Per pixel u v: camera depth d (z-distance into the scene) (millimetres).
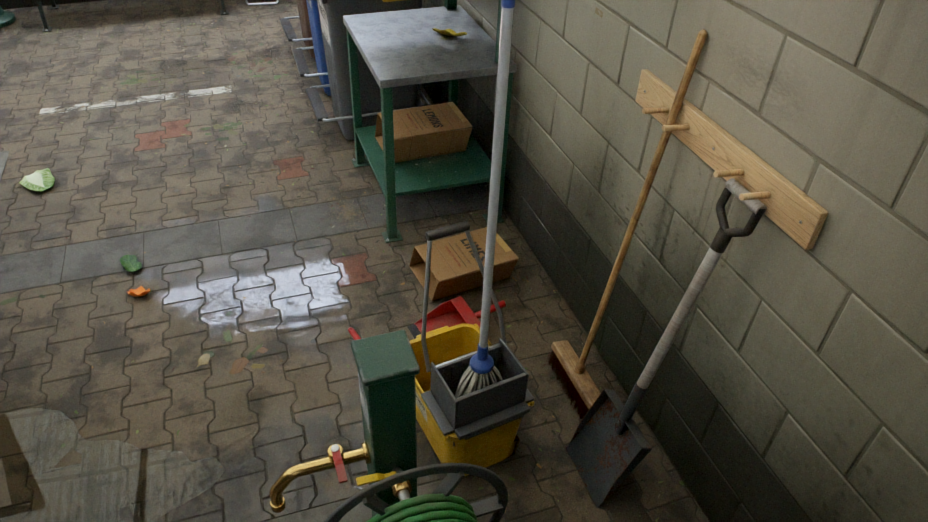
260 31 5020
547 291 2905
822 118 1418
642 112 1868
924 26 1168
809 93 1439
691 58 1739
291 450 2261
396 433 1314
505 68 1412
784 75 1495
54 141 3742
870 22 1269
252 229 3180
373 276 2947
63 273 2904
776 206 1559
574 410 2423
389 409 1263
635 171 2159
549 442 2316
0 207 3255
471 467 1222
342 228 3203
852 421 1490
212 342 2623
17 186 3396
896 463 1395
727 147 1682
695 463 2120
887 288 1342
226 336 2647
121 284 2860
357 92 3378
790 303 1609
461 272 2741
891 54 1239
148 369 2509
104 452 2230
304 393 2446
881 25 1247
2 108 4019
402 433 1320
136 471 2180
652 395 2309
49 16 5162
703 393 2020
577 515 2110
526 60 2791
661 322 2171
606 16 2143
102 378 2469
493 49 2909
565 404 2443
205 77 4402
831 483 1583
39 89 4220
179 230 3156
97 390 2426
